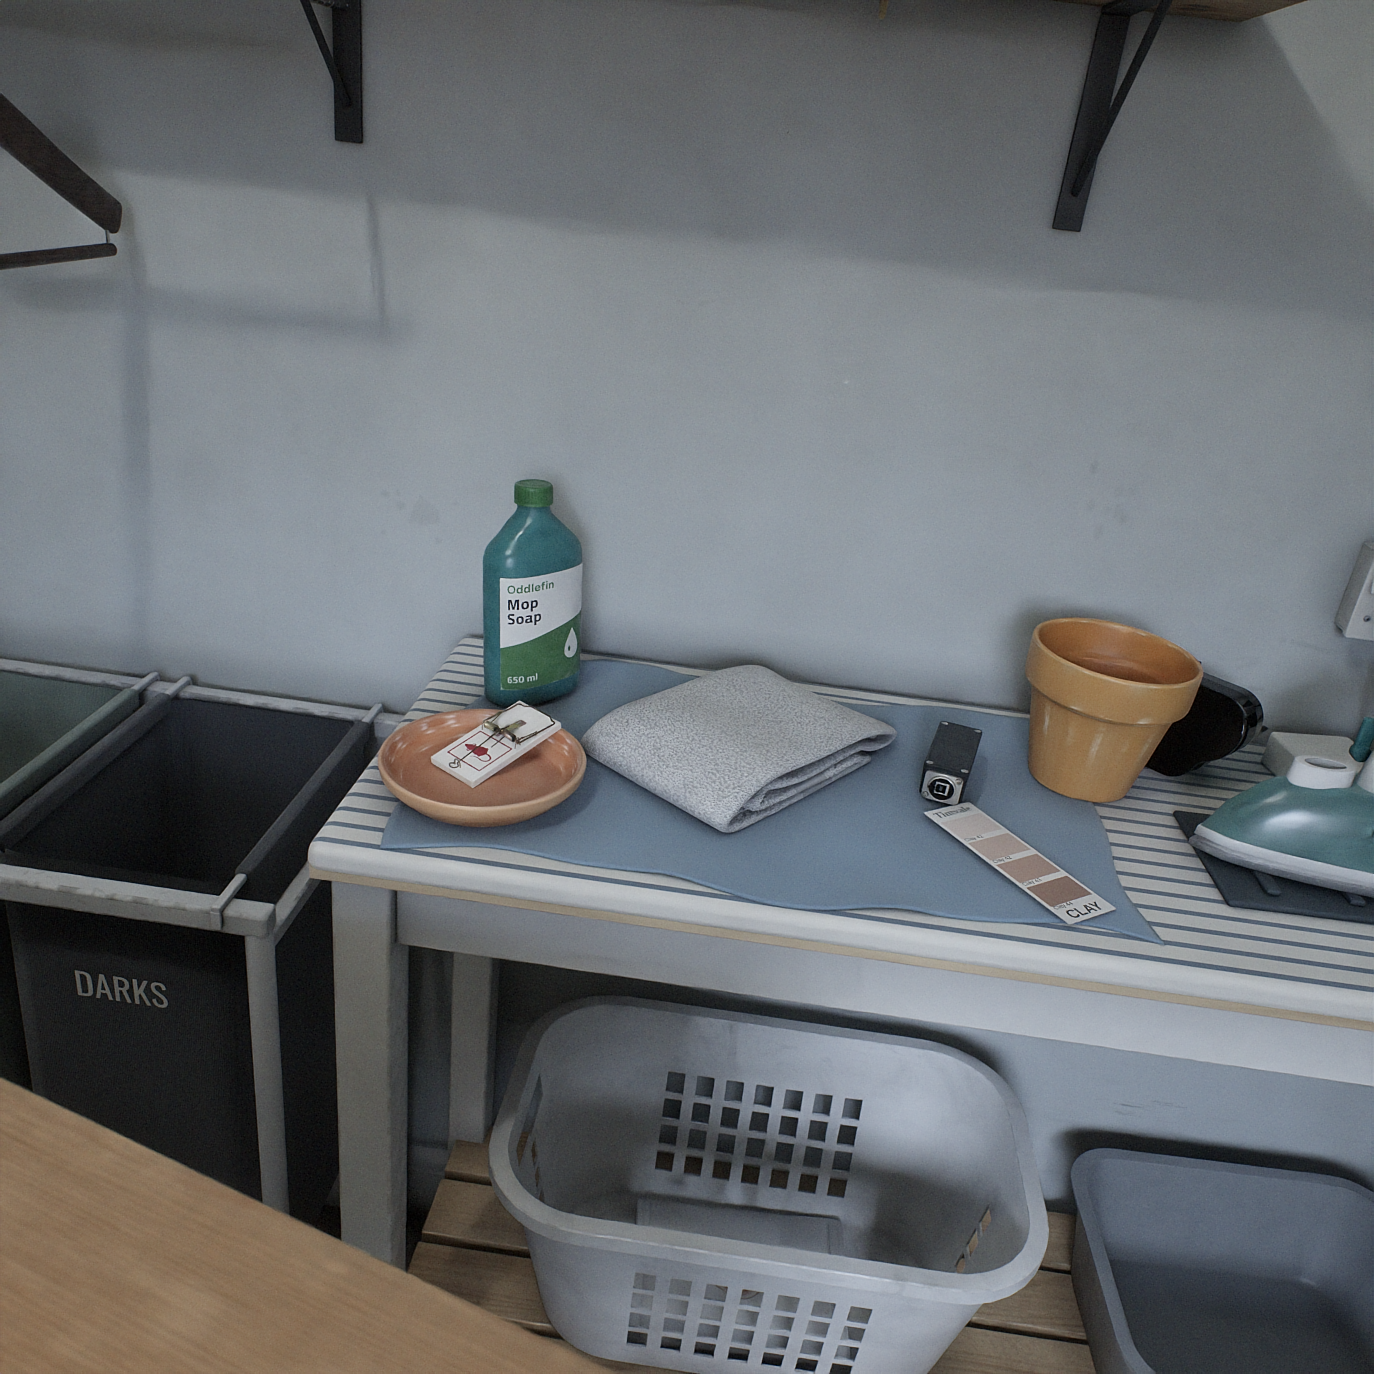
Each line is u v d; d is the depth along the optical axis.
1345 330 1.035
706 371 1.100
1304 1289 1.379
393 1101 0.969
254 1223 0.435
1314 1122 1.407
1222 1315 1.335
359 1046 0.937
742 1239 1.342
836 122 1.003
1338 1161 1.429
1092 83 0.968
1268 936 0.867
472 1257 1.302
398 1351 0.396
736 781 0.920
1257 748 1.168
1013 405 1.088
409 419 1.146
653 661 1.231
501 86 1.015
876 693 1.188
